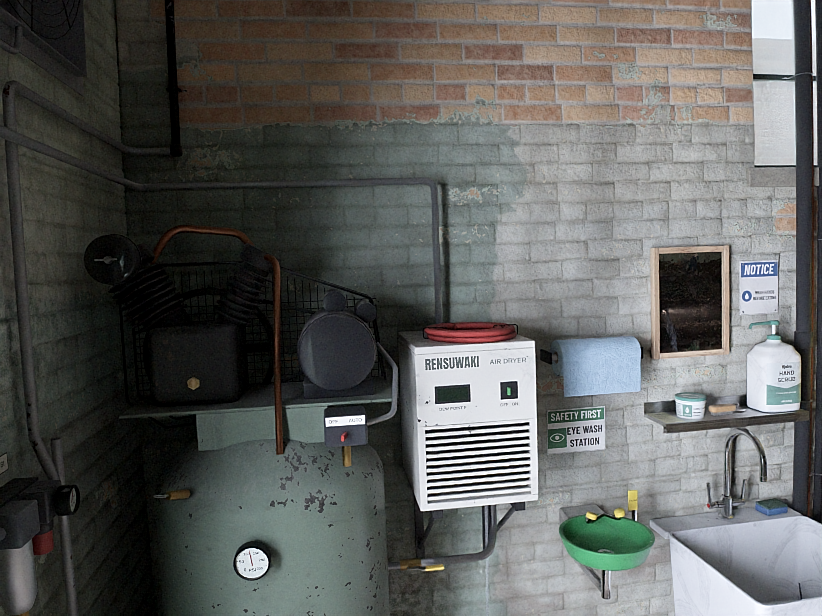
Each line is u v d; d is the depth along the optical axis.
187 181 1.914
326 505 1.397
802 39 2.107
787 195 2.202
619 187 2.111
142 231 1.909
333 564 1.410
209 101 1.908
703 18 2.114
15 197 1.140
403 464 2.030
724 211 2.171
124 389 1.815
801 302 2.177
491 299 2.073
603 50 2.072
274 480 1.394
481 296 2.068
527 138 2.055
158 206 1.907
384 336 2.032
